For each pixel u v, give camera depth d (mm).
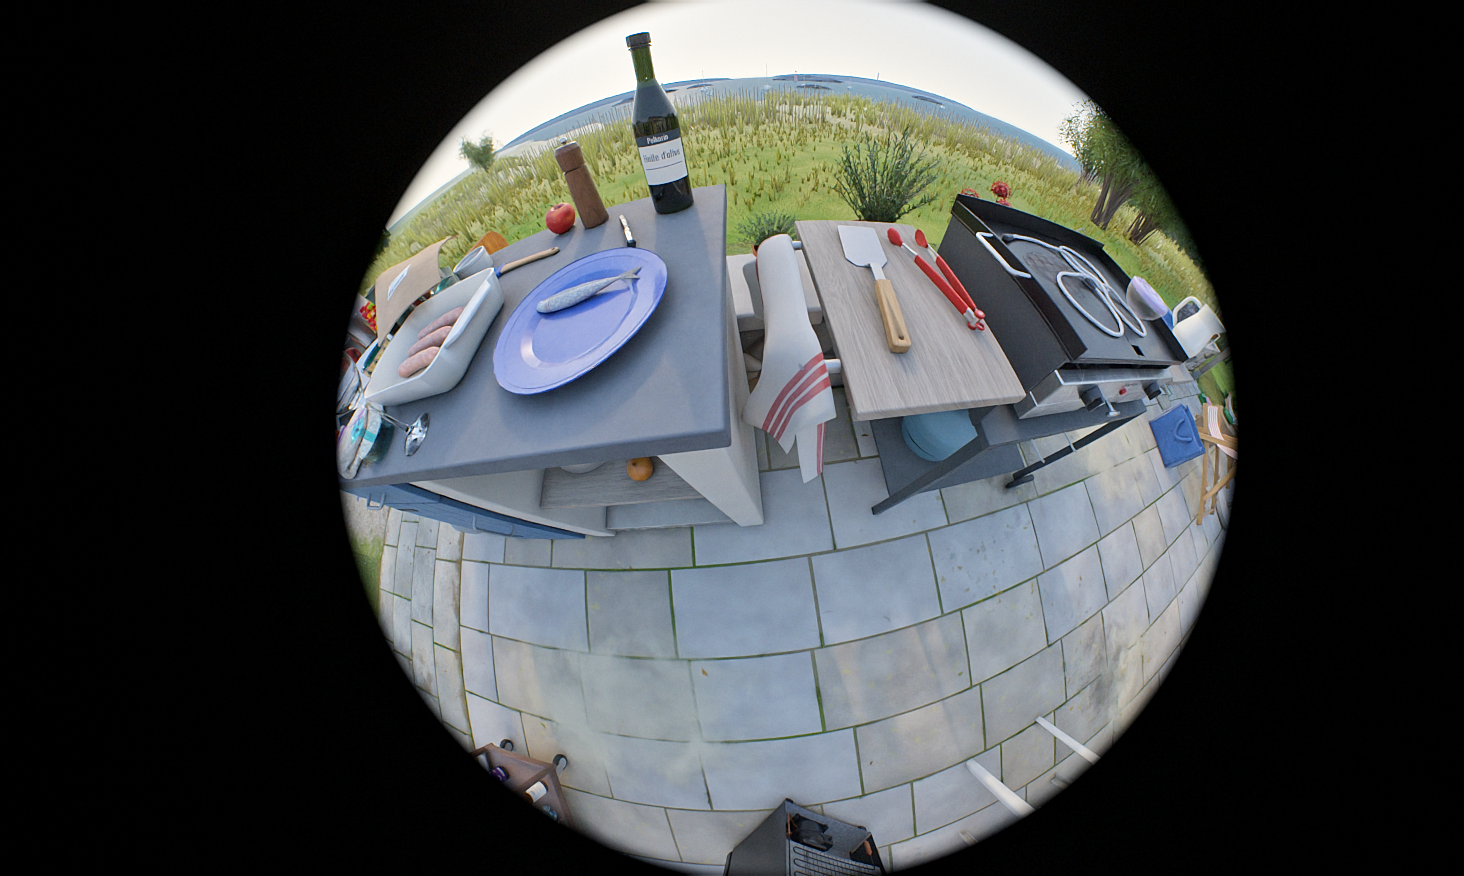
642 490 662
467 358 259
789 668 836
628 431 231
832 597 948
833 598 947
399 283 228
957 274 508
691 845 447
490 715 582
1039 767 525
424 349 270
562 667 764
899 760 652
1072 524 1025
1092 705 611
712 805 563
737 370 676
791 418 456
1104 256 473
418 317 282
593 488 658
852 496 1110
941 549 1014
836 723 739
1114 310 355
